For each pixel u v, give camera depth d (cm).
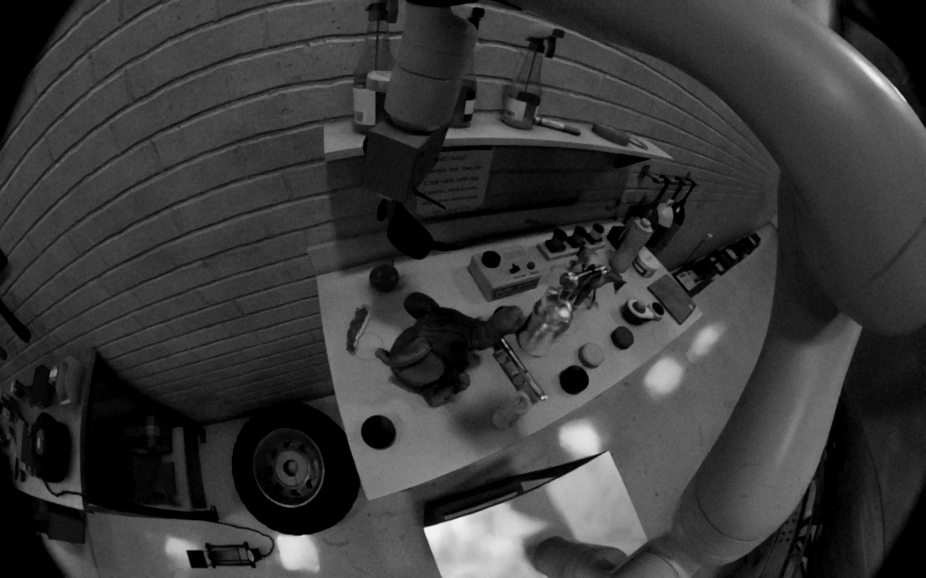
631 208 123.5
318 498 88.7
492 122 55.4
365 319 66.7
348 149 39.0
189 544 56.5
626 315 79.1
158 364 62.0
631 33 7.5
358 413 53.2
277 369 100.1
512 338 70.9
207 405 94.1
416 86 21.1
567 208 99.6
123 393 49.8
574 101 65.4
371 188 30.4
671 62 7.0
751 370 186.9
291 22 27.2
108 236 28.2
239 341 78.3
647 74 63.1
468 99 45.0
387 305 71.5
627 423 148.3
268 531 81.9
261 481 87.2
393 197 30.7
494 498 100.4
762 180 211.4
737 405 12.2
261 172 46.6
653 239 130.3
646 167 101.4
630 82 64.5
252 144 41.1
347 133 43.0
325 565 79.6
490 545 40.8
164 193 34.6
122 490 39.4
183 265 48.7
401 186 29.2
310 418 109.7
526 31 41.2
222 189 43.7
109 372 43.8
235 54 25.9
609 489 49.5
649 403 158.3
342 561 83.2
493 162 73.2
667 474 126.6
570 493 48.9
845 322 5.8
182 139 30.5
